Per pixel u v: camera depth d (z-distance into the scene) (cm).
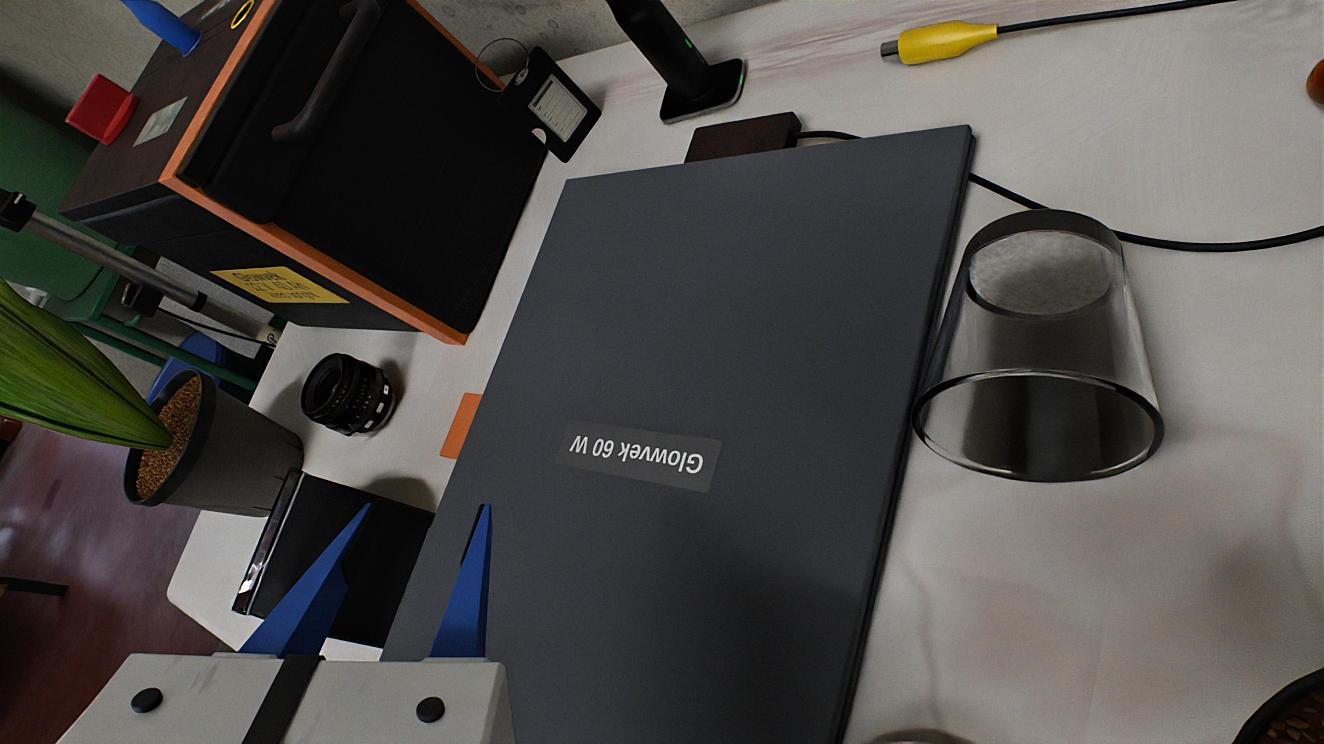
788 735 33.2
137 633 223.6
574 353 51.1
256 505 65.4
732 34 58.7
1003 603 32.2
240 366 146.1
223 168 45.4
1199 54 37.0
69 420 55.1
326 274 53.9
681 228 50.1
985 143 42.0
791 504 37.6
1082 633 30.0
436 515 52.3
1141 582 29.6
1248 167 33.5
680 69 53.7
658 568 40.4
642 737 37.0
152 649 214.6
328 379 62.3
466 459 52.9
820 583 35.1
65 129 136.4
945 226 39.1
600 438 46.6
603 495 44.6
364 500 50.4
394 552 52.2
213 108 45.5
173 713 16.2
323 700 16.8
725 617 37.1
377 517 27.5
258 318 133.5
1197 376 31.4
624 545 42.3
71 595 262.4
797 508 37.3
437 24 57.7
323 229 51.2
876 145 43.7
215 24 56.1
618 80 64.9
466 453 53.2
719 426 41.9
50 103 126.7
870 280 40.2
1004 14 44.9
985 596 32.7
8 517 335.0
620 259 52.4
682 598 38.9
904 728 32.3
